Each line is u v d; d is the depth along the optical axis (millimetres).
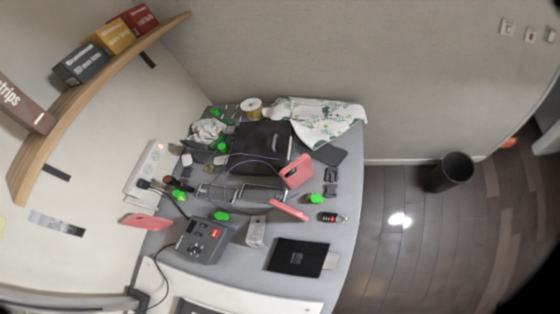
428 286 500
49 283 174
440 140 845
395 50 503
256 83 796
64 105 270
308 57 626
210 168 685
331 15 463
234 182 627
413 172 1107
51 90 335
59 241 285
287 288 348
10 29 185
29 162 184
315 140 633
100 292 298
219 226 482
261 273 398
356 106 679
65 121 238
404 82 605
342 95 752
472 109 583
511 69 324
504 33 235
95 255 364
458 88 529
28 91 278
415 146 955
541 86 255
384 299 564
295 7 465
